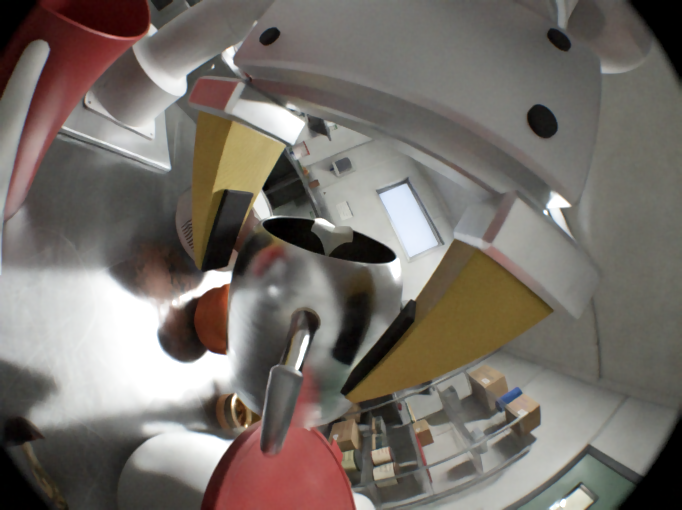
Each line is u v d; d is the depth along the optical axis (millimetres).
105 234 132
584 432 411
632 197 379
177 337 181
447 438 1394
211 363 211
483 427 1268
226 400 185
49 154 65
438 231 3016
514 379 1645
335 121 55
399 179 3267
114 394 84
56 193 77
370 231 3185
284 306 59
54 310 62
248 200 72
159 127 237
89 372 72
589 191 719
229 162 58
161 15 467
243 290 66
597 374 691
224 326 192
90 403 59
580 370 921
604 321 702
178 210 205
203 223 64
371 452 1282
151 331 152
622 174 413
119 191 159
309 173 3516
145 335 143
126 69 107
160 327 166
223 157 55
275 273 61
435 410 1972
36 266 53
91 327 91
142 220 188
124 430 72
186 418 135
